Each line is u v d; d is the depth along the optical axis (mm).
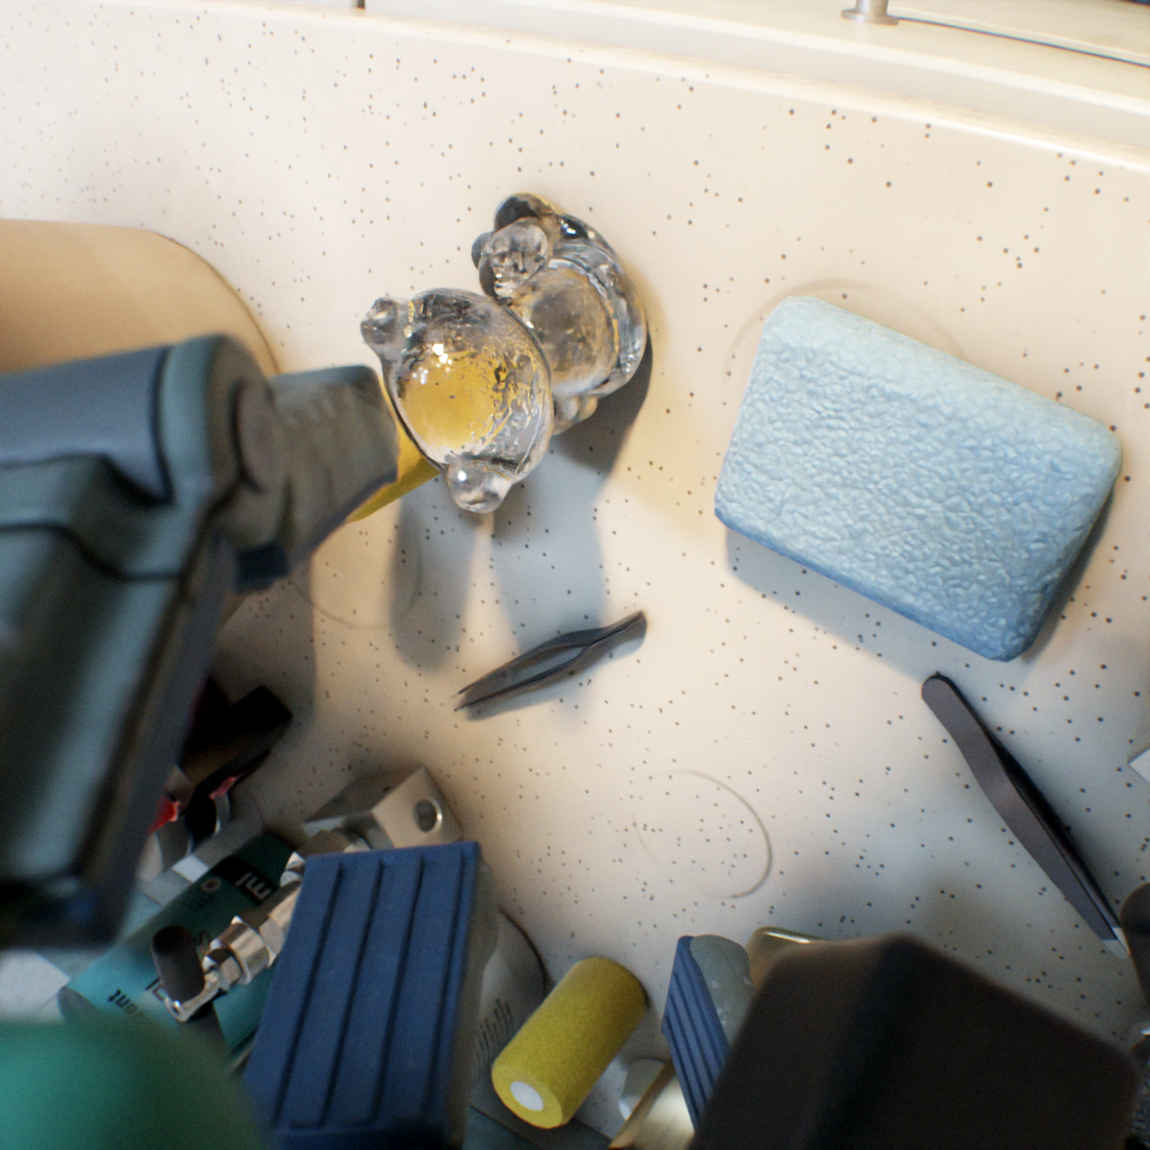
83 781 56
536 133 311
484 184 327
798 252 286
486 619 401
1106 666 288
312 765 496
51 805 55
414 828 441
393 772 464
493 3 320
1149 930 169
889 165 265
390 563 415
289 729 493
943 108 261
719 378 314
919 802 336
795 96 270
